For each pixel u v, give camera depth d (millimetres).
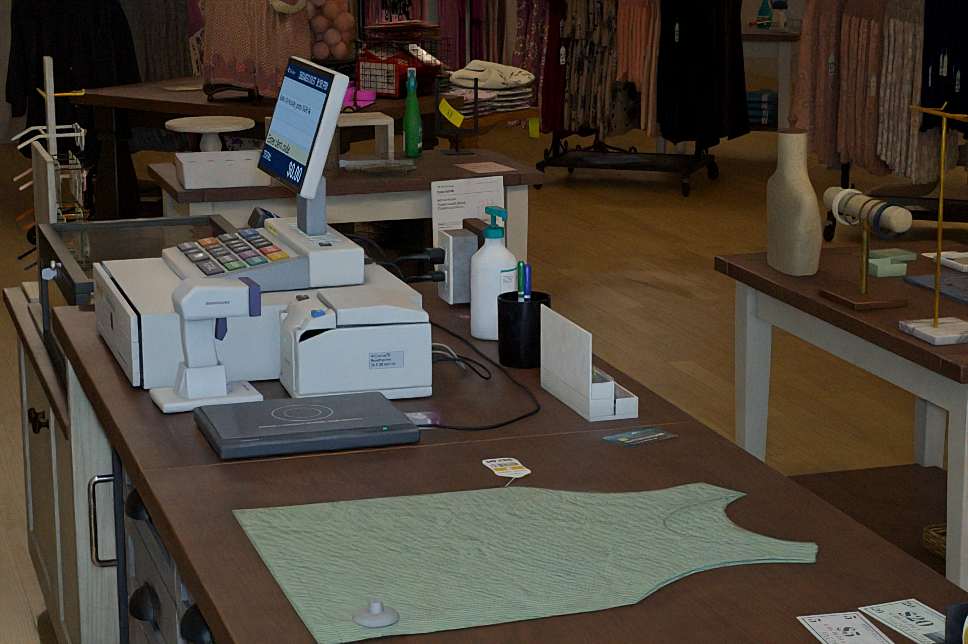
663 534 2346
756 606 2136
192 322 2880
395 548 2303
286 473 2595
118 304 3070
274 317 3019
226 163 5886
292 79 3277
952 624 1901
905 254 4730
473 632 2069
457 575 2217
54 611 4333
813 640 2044
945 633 1902
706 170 11087
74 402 3534
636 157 10687
